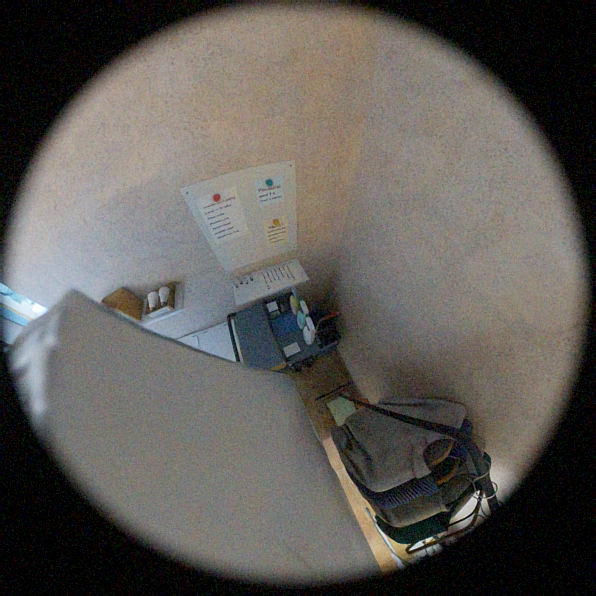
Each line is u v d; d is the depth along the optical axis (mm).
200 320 995
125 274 468
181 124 224
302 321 881
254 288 774
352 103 296
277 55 152
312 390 1510
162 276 582
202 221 478
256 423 103
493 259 213
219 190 418
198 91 175
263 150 374
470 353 314
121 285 490
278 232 665
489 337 251
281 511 53
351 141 417
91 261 335
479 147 139
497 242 192
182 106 189
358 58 168
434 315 441
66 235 216
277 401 219
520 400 141
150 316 545
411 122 239
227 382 102
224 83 182
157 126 197
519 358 164
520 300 163
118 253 391
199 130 257
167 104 167
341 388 1502
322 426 1296
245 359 1039
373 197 527
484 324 264
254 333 922
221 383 92
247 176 418
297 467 137
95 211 247
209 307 921
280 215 596
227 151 337
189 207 416
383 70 181
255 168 406
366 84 240
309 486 121
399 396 747
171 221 428
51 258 208
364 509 714
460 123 141
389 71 172
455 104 121
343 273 1013
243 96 225
